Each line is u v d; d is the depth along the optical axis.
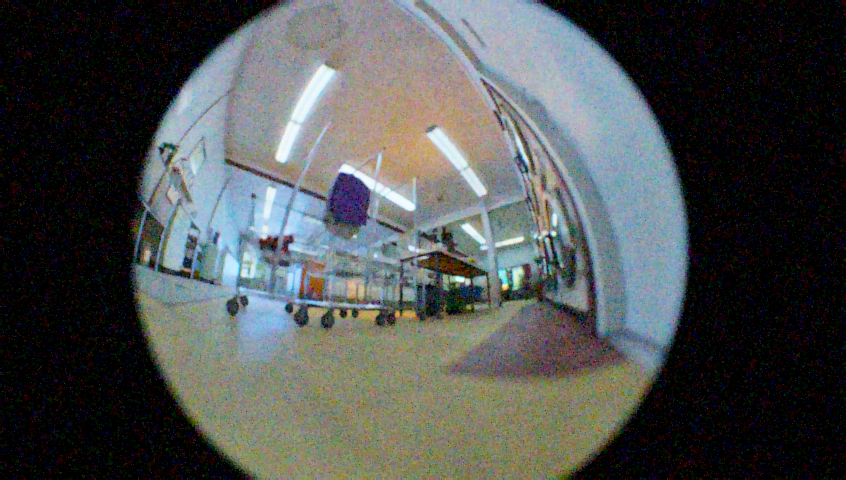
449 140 2.695
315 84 1.369
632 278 0.156
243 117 1.365
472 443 0.095
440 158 3.164
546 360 0.276
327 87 1.526
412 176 3.737
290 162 2.900
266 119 1.677
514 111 0.651
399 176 3.737
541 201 1.198
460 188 4.096
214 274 1.946
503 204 4.131
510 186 3.785
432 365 0.408
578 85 0.113
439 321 1.574
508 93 0.624
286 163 2.897
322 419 0.131
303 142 2.477
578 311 0.515
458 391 0.244
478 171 3.434
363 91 1.722
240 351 0.230
